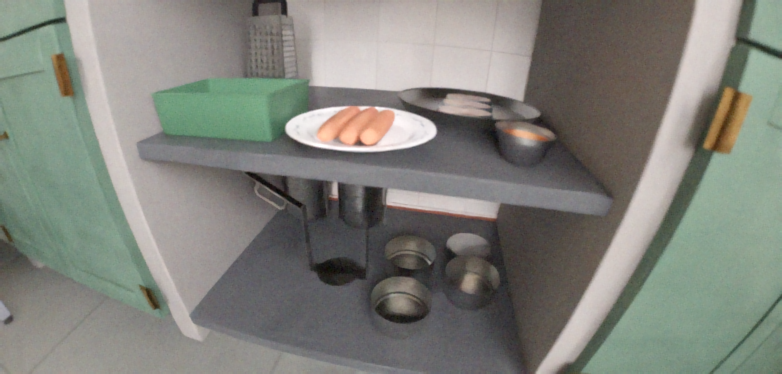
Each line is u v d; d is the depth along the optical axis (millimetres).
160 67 420
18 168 422
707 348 345
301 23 762
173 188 494
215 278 641
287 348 528
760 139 204
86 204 423
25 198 466
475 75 758
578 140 428
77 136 344
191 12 456
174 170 491
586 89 408
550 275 472
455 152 407
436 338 558
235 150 378
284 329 554
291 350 529
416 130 442
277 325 560
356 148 347
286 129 401
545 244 515
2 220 562
